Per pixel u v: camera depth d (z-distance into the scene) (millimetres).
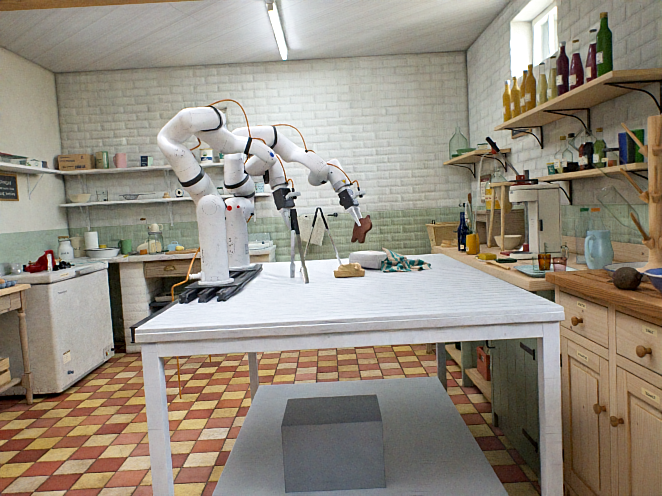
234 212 2379
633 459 1635
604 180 2783
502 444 2692
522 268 2512
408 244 5360
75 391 3906
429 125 5277
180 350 1419
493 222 3783
